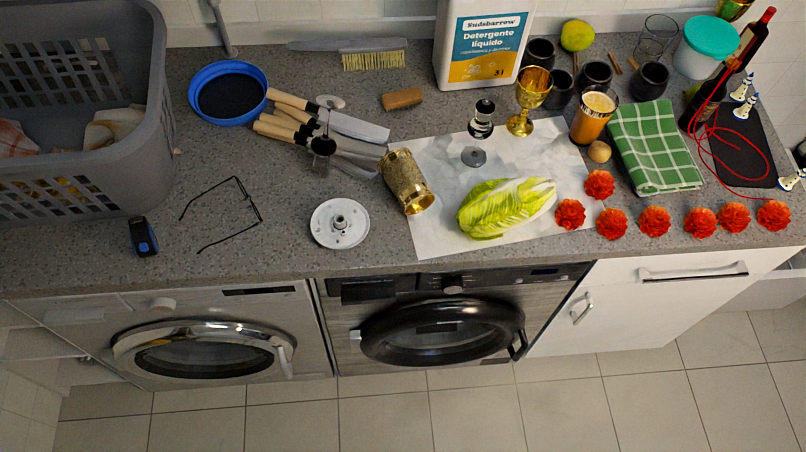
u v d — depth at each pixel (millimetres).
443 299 1391
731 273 1294
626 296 1455
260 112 1306
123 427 1825
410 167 1164
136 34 1140
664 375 1974
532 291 1373
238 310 1310
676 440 1872
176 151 1219
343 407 1881
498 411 1894
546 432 1868
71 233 1147
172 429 1828
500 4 1154
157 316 1298
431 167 1257
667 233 1201
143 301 1208
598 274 1308
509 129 1310
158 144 1054
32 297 1147
